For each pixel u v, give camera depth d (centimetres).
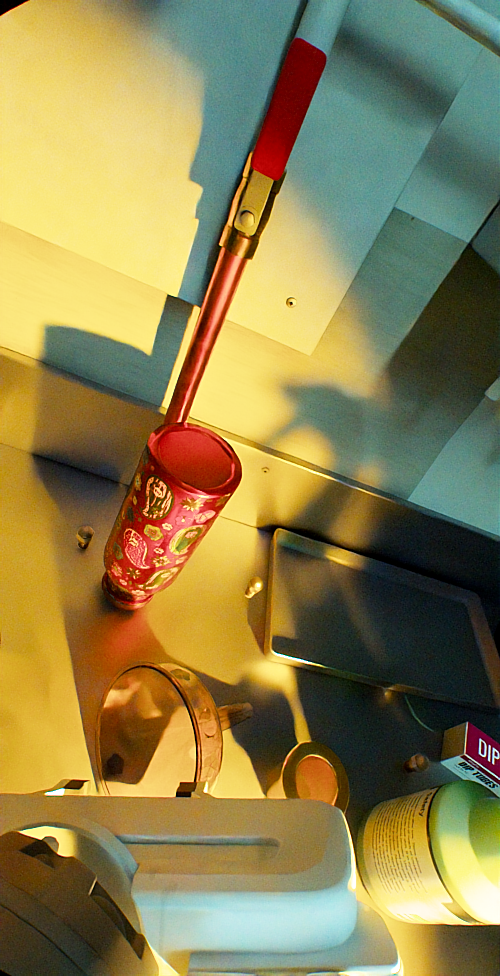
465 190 33.0
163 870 12.8
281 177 28.2
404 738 48.2
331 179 31.6
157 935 11.4
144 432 49.4
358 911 13.2
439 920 32.0
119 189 32.6
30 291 40.2
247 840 15.0
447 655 58.7
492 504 56.6
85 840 12.6
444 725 51.5
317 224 33.7
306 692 47.1
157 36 26.5
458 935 37.3
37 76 28.1
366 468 53.5
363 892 36.8
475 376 44.1
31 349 44.4
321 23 22.9
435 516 56.8
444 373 44.0
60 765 34.0
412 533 59.2
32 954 5.9
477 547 60.6
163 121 29.6
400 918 35.0
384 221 33.3
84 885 8.3
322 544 60.1
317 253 35.2
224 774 38.5
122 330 42.5
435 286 38.1
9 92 28.7
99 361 45.0
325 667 47.2
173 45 26.8
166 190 32.5
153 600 46.8
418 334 41.3
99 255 36.0
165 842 14.9
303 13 23.3
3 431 50.3
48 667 38.2
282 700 45.4
